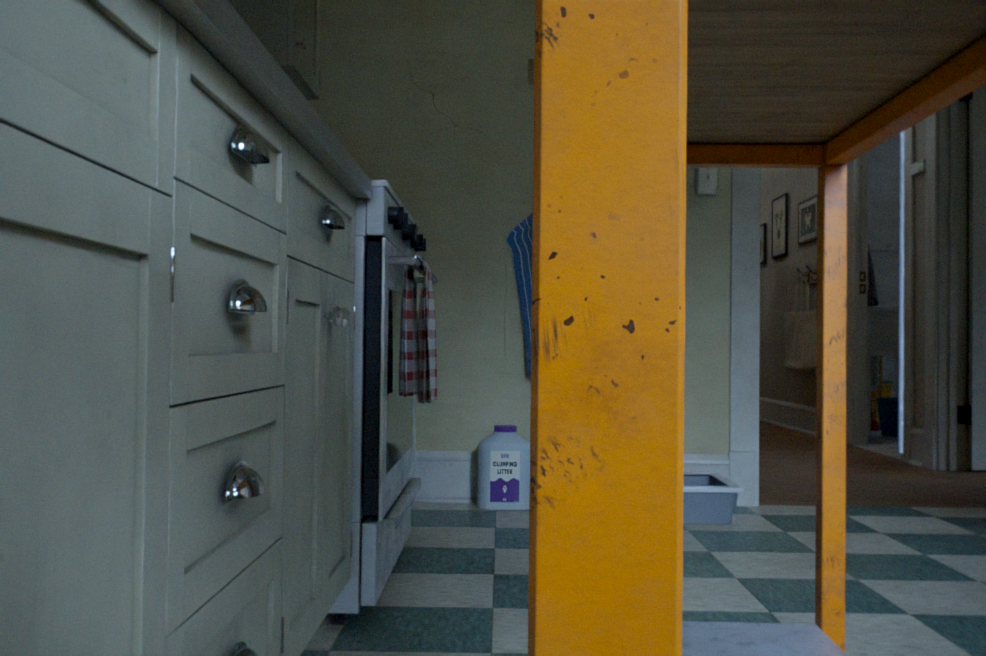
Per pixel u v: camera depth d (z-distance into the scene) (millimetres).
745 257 3477
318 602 1582
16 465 604
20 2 602
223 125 1041
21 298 608
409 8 3526
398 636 1872
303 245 1430
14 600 604
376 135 3518
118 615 769
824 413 1255
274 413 1259
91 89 707
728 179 3501
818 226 1283
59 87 640
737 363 3470
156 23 816
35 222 609
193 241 945
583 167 190
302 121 1268
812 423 6333
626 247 189
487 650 1793
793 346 6496
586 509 189
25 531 617
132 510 796
